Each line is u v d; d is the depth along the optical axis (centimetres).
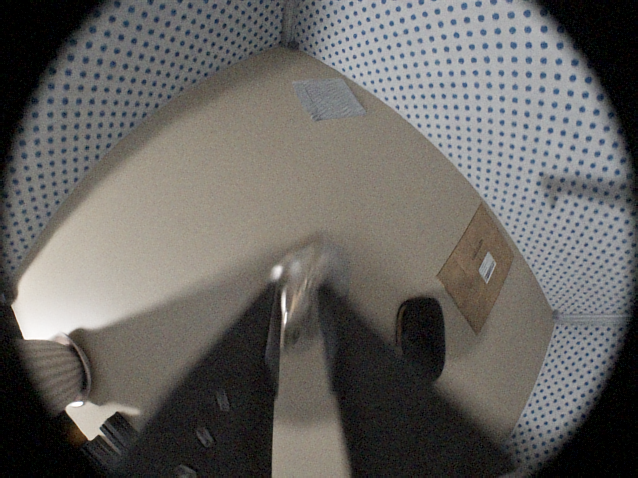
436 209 45.4
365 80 49.5
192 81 40.8
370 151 45.6
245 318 6.4
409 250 41.4
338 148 44.2
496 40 20.6
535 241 43.0
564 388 29.8
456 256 43.0
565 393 28.5
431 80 37.3
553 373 36.4
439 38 27.9
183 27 26.4
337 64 50.2
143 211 33.4
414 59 35.7
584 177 22.8
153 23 21.0
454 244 44.1
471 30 22.3
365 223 40.9
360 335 5.7
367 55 42.3
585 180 22.9
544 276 45.9
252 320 6.3
